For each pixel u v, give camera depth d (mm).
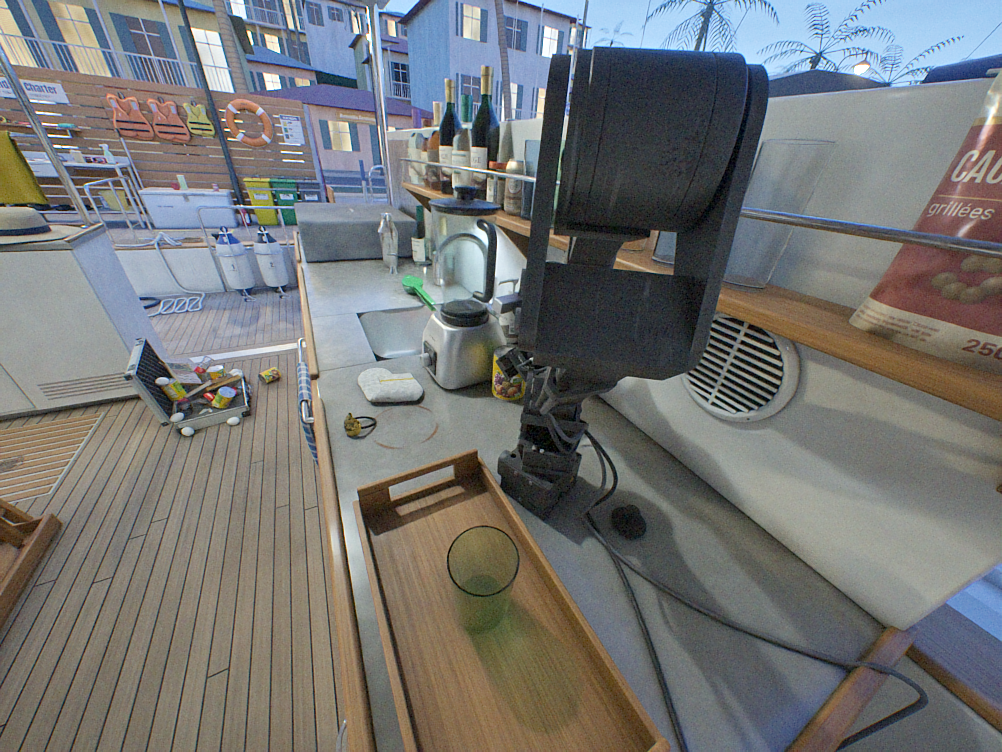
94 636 1112
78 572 1267
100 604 1186
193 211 5852
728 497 573
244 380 2253
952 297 277
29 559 1250
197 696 1009
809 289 425
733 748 329
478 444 650
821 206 400
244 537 1415
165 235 3276
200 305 3255
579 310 160
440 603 411
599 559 477
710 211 151
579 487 580
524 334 160
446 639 381
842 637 416
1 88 4839
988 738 391
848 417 416
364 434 653
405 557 455
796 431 467
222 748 927
